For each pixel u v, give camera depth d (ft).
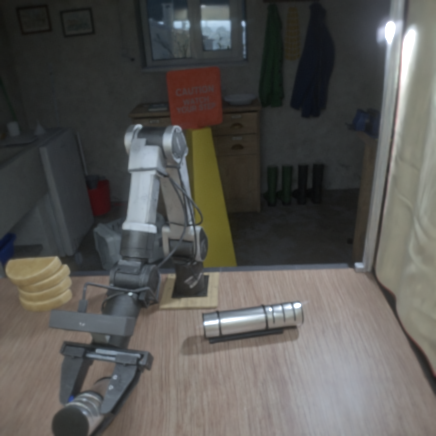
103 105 11.039
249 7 9.917
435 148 2.146
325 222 10.294
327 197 11.731
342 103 11.055
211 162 6.059
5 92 9.749
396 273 2.931
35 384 2.404
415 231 2.480
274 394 2.264
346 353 2.511
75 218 9.453
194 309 2.991
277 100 10.687
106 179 11.746
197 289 3.074
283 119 11.259
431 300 2.326
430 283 2.314
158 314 2.964
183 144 2.397
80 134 11.416
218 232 6.506
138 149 2.232
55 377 2.455
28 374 2.481
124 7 9.880
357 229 8.002
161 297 3.149
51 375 2.471
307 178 11.001
